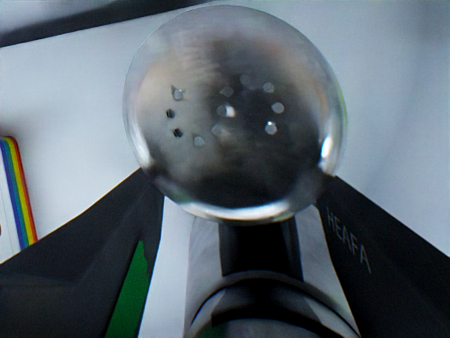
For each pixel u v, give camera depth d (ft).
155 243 0.328
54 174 0.707
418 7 0.552
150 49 0.314
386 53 0.556
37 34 0.935
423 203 0.511
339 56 0.577
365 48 0.567
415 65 0.541
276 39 0.279
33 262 0.232
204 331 0.273
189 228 0.609
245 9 0.300
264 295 0.290
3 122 0.766
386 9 0.566
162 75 0.304
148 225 0.314
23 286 0.171
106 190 0.667
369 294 0.240
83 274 0.219
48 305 0.187
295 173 0.260
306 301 0.293
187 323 0.343
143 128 0.302
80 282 0.215
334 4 0.592
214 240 0.413
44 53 0.760
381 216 0.253
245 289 0.309
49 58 0.754
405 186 0.521
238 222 0.273
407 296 0.199
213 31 0.296
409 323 0.199
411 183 0.520
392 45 0.555
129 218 0.280
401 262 0.210
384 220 0.248
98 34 0.726
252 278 0.326
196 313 0.334
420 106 0.531
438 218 0.503
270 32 0.282
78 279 0.215
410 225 0.512
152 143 0.297
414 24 0.550
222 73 0.287
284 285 0.315
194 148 0.285
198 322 0.284
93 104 0.704
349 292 0.270
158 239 0.335
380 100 0.549
